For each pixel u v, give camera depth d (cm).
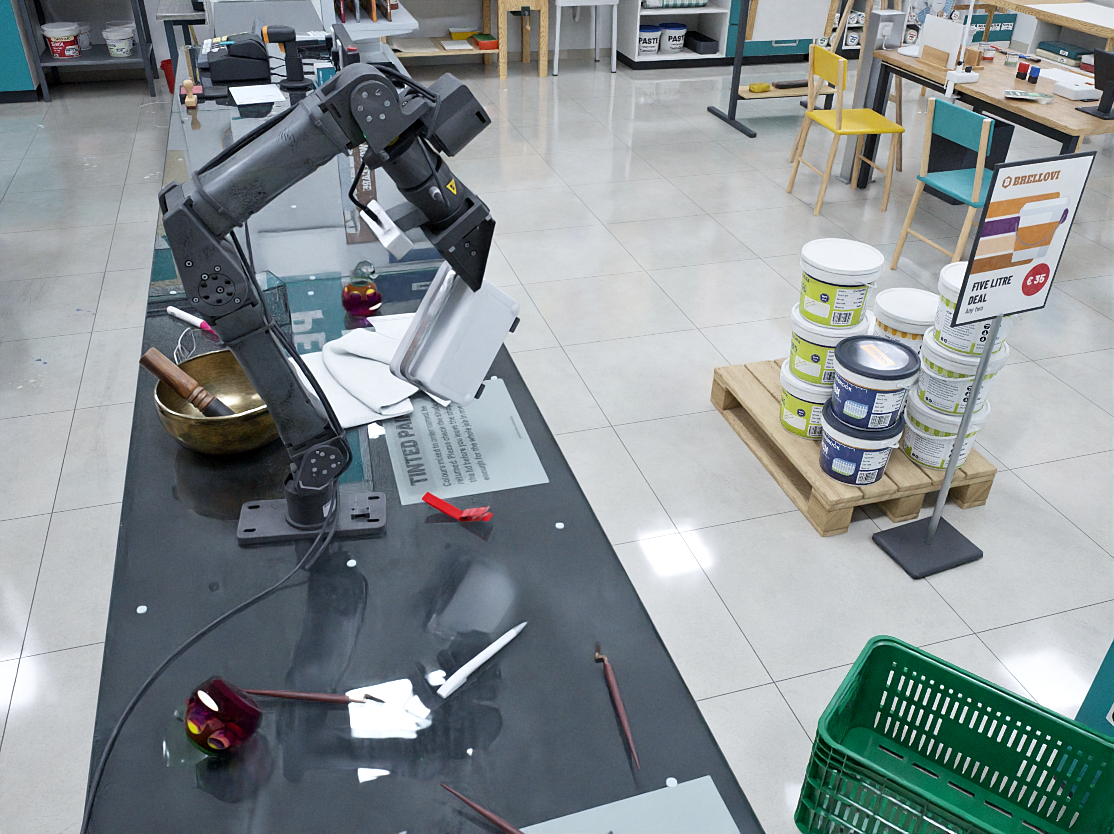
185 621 109.7
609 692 102.5
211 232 96.8
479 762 94.6
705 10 762.7
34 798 203.4
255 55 309.8
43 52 668.6
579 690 102.6
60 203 496.3
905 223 437.5
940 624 253.6
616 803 91.0
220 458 136.8
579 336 385.8
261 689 98.9
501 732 97.7
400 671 104.2
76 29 652.0
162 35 705.1
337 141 96.9
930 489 285.6
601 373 361.1
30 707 223.6
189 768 93.2
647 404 343.2
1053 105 420.9
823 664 240.7
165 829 87.6
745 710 227.9
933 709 208.3
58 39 646.8
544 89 716.5
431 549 121.3
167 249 198.9
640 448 319.7
